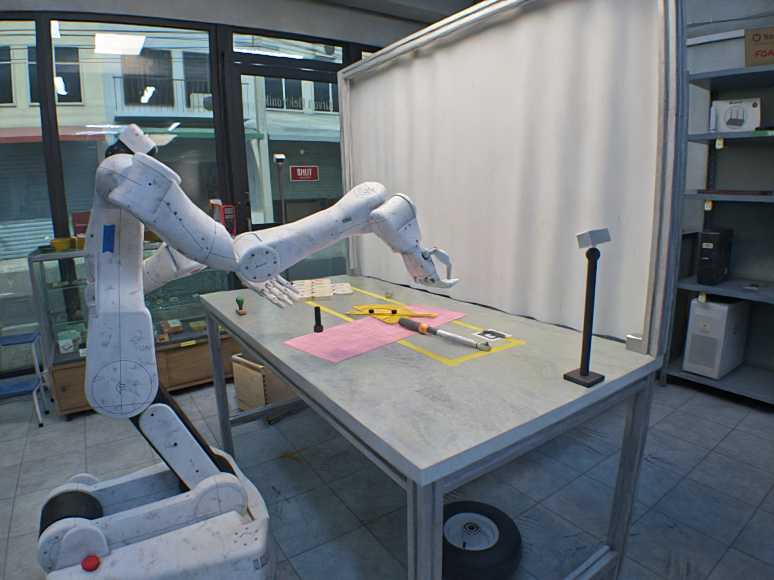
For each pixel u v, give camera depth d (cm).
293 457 203.3
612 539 113.8
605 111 106.8
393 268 195.6
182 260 109.3
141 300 97.2
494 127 138.7
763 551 127.4
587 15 106.8
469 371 97.6
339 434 222.7
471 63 141.5
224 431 194.7
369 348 113.8
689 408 229.6
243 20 311.9
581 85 111.9
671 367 256.0
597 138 110.0
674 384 259.9
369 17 365.7
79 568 91.7
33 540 146.2
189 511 108.7
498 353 107.8
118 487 113.8
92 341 91.6
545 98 121.6
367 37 367.9
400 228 102.0
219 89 313.0
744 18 221.9
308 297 167.5
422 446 69.3
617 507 111.6
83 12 257.4
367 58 180.3
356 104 203.3
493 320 135.2
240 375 241.2
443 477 68.0
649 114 99.3
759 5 213.1
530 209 131.3
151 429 104.1
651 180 101.3
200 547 100.5
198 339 270.0
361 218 102.7
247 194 328.3
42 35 248.2
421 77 163.5
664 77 89.2
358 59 367.4
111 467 195.4
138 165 76.8
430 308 151.0
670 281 98.0
